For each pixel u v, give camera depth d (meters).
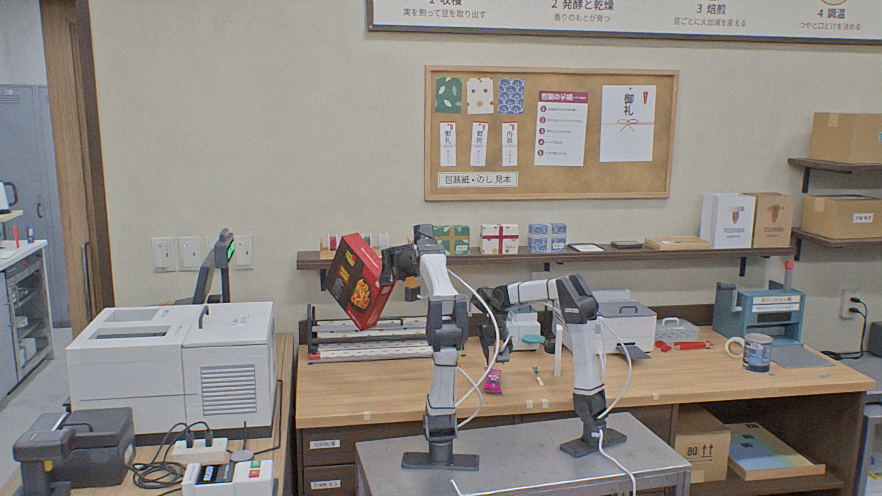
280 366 2.303
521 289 2.047
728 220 2.690
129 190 2.450
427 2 2.479
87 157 2.542
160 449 1.654
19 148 5.134
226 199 2.513
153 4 2.343
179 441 1.745
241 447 1.771
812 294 3.013
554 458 1.900
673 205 2.816
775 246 2.749
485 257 2.514
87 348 1.698
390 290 2.155
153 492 1.567
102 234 2.457
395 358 2.519
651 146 2.735
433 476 1.802
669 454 1.929
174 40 2.376
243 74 2.436
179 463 1.653
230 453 1.741
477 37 2.548
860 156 2.615
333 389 2.253
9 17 5.376
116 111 2.391
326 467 2.122
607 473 1.827
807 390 2.341
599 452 1.935
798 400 2.724
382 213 2.620
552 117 2.644
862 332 2.961
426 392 2.239
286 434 1.849
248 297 2.598
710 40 2.686
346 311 2.249
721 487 2.453
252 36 2.416
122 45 2.352
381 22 2.466
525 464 1.867
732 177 2.836
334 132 2.529
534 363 2.496
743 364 2.463
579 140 2.680
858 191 2.948
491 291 2.170
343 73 2.493
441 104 2.562
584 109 2.659
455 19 2.507
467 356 2.555
